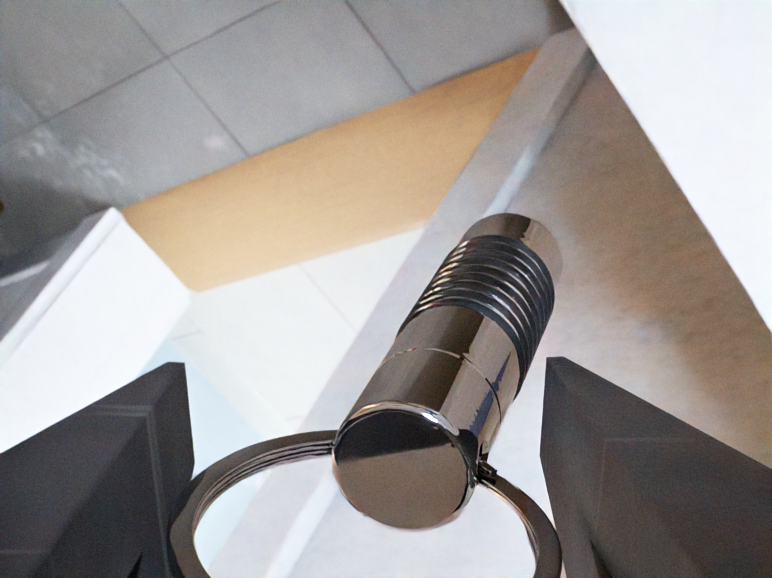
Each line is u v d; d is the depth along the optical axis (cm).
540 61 129.0
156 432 10.2
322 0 140.3
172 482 10.8
